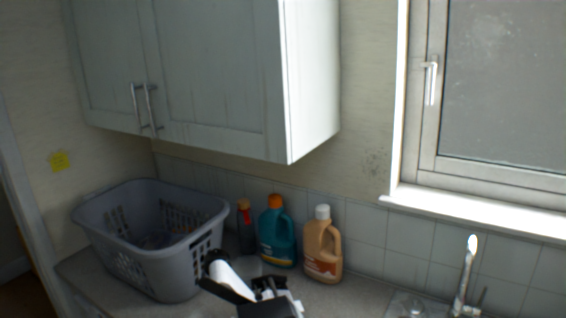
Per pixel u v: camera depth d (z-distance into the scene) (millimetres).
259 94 815
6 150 1118
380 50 925
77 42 1201
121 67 1093
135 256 1033
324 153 1142
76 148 1361
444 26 913
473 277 979
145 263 1017
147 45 971
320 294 1134
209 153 1463
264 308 810
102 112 1242
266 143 844
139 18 953
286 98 778
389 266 1138
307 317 1043
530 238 826
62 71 1261
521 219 874
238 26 782
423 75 990
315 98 895
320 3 844
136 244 1360
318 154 1157
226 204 1215
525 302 907
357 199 1130
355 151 1075
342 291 1140
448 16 913
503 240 894
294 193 1264
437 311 1014
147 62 996
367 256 1176
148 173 1698
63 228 1355
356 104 1020
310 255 1176
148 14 926
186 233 1399
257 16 735
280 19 710
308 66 839
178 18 878
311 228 1147
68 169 1344
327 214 1114
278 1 696
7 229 2490
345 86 1020
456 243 977
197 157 1518
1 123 1089
